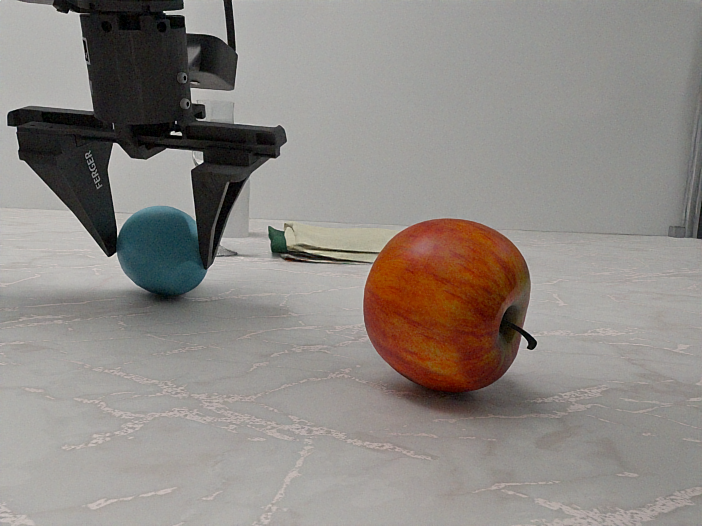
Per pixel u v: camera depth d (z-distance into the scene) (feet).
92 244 2.227
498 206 3.588
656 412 0.904
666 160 3.628
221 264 1.951
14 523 0.562
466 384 0.874
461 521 0.598
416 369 0.878
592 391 0.976
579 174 3.599
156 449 0.711
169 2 1.197
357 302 1.513
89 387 0.887
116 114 1.238
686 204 3.652
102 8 1.160
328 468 0.686
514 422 0.839
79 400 0.840
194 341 1.129
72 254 1.994
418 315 0.838
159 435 0.747
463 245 0.856
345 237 2.228
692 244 3.295
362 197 3.517
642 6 3.486
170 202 3.435
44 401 0.831
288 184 3.472
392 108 3.457
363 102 3.439
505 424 0.831
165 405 0.836
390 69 3.425
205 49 1.441
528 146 3.551
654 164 3.626
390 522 0.590
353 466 0.694
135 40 1.183
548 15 3.451
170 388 0.897
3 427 0.750
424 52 3.426
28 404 0.820
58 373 0.936
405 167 3.511
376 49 3.403
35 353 1.022
